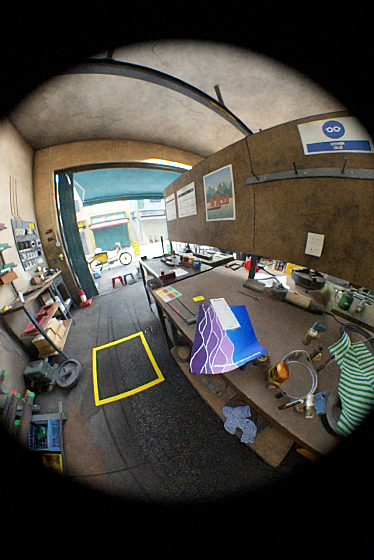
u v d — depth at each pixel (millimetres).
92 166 1318
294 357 184
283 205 360
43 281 1028
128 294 2220
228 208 635
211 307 469
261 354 190
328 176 135
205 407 508
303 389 100
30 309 756
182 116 930
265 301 444
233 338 309
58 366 657
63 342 870
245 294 519
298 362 164
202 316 426
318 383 88
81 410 357
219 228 757
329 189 158
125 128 1019
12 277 484
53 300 1142
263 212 461
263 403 117
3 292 385
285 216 372
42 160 647
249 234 578
